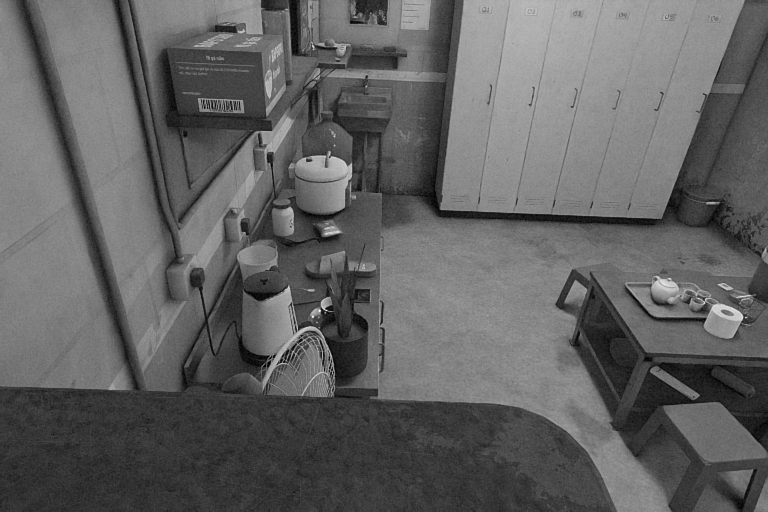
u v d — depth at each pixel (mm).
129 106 954
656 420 1988
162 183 1068
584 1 3204
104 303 893
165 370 1170
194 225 1317
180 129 1189
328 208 2101
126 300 971
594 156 3730
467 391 2378
